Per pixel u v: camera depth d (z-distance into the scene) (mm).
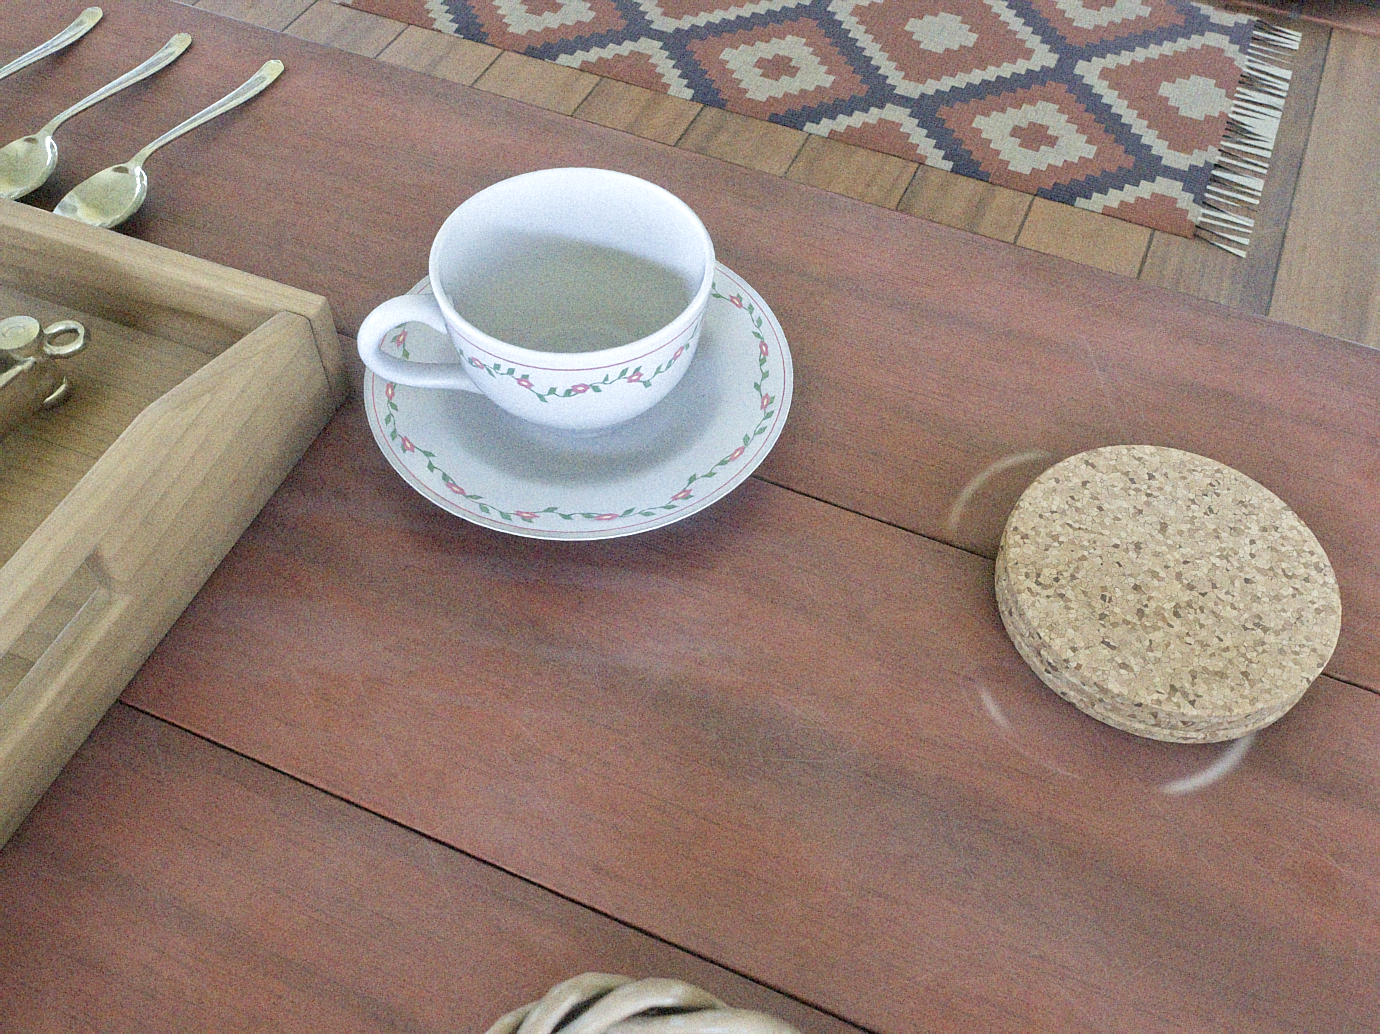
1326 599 380
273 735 365
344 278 480
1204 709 357
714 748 365
